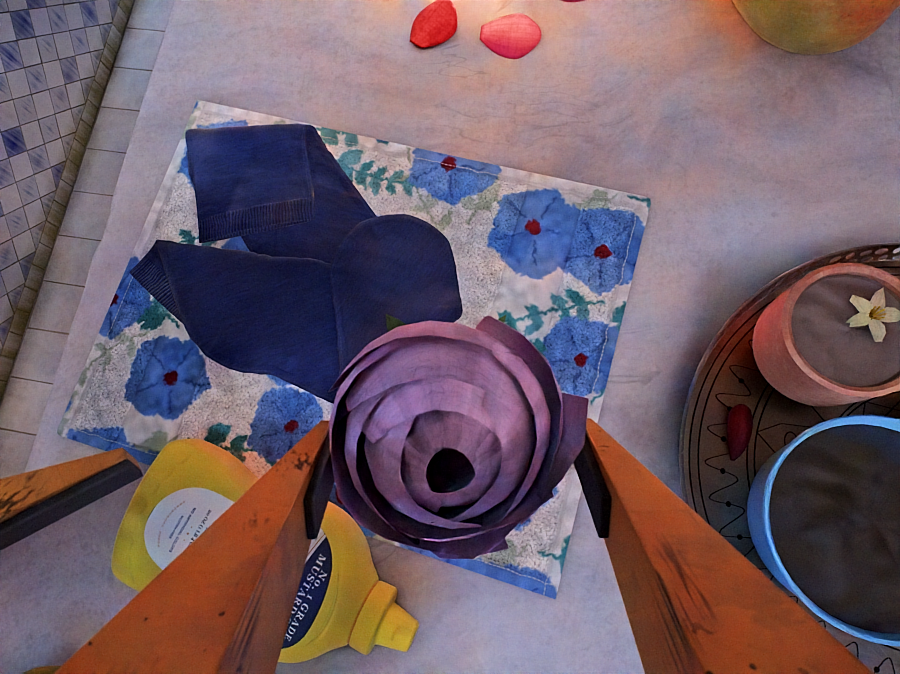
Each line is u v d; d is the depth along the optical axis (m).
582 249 0.457
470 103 0.500
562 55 0.501
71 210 1.439
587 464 0.137
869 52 0.474
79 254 1.409
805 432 0.347
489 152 0.488
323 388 0.449
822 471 0.349
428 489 0.125
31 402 1.336
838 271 0.352
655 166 0.471
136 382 0.468
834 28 0.413
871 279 0.354
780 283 0.411
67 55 1.385
